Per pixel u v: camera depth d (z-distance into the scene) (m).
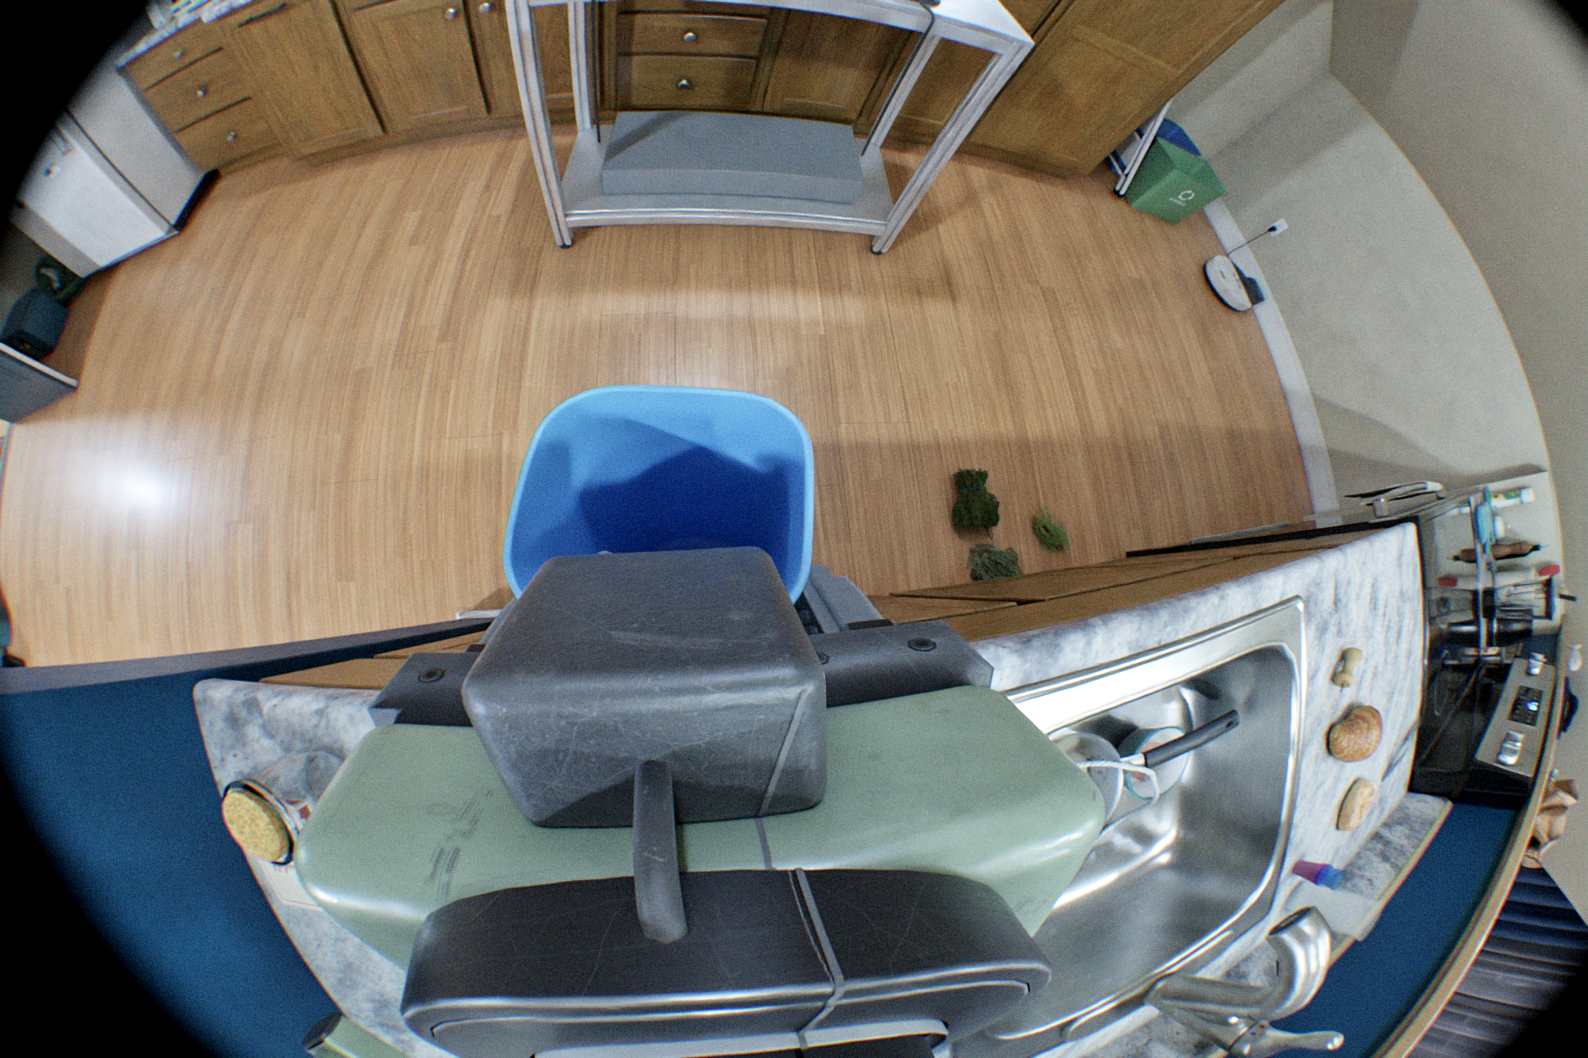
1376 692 0.486
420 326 1.030
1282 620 0.416
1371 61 0.803
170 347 0.696
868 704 0.067
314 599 0.836
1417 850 0.365
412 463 0.981
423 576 0.949
